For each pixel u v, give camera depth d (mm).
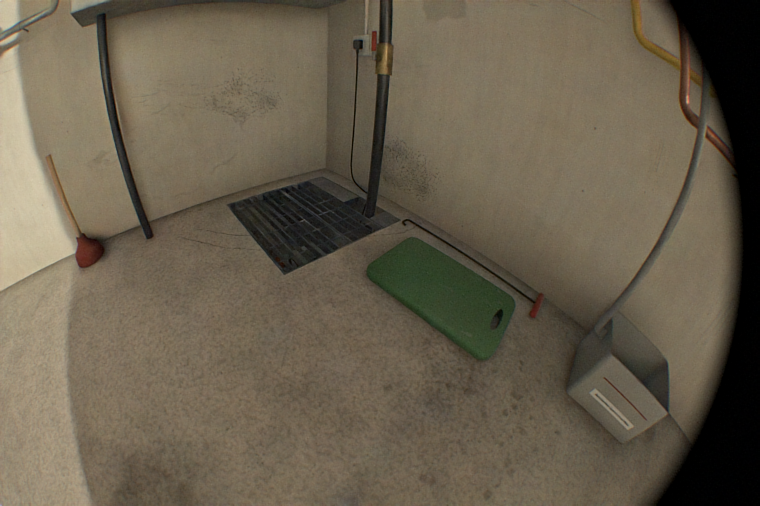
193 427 349
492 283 630
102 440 278
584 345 360
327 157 1290
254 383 435
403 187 949
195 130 856
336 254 749
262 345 506
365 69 854
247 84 873
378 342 509
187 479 267
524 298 570
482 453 283
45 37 302
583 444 200
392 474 288
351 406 398
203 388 416
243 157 1039
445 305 546
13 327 412
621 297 237
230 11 657
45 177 551
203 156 931
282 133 1085
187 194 970
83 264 669
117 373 408
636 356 219
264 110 977
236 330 534
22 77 317
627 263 298
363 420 375
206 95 806
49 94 430
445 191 793
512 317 524
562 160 418
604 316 280
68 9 300
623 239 303
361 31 773
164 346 483
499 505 188
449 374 431
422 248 724
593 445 182
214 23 657
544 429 275
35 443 195
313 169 1295
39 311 493
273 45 830
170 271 683
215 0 547
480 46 470
